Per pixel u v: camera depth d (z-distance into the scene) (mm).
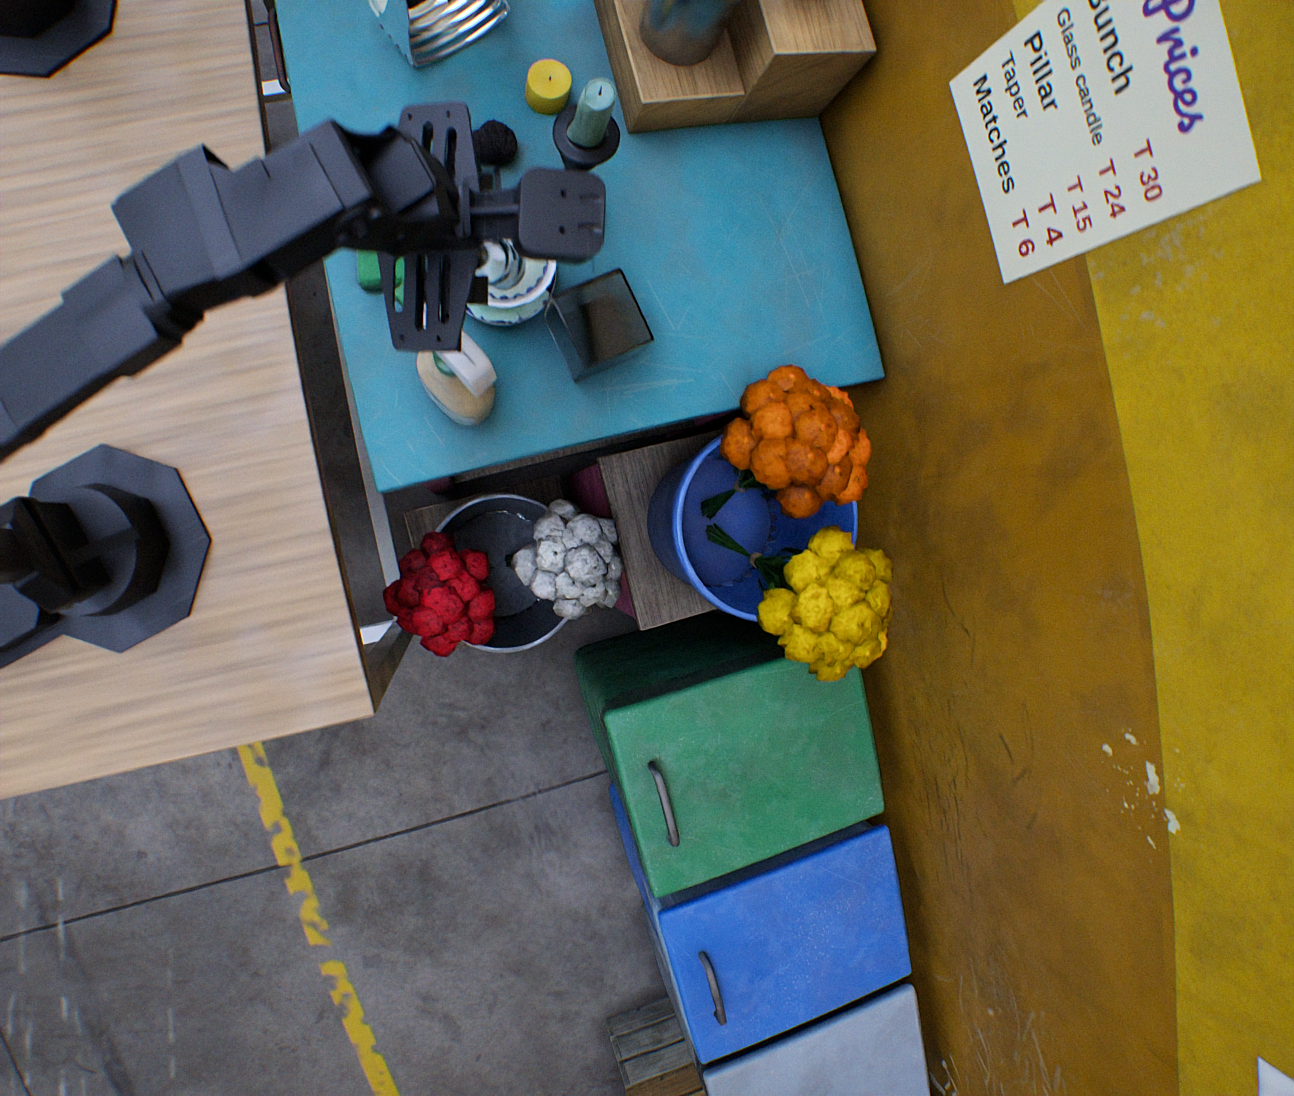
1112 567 611
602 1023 1643
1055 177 548
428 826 1529
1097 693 663
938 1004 1142
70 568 580
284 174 300
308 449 755
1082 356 583
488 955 1570
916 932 1169
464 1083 1569
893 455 913
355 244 334
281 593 756
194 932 1412
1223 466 479
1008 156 588
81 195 678
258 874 1443
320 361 1431
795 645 777
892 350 853
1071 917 763
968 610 841
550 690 1578
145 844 1383
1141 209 482
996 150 599
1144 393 531
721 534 1107
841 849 1067
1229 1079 572
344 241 325
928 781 1025
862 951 1086
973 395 736
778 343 837
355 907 1496
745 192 819
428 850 1529
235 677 747
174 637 729
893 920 1097
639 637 1515
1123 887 673
